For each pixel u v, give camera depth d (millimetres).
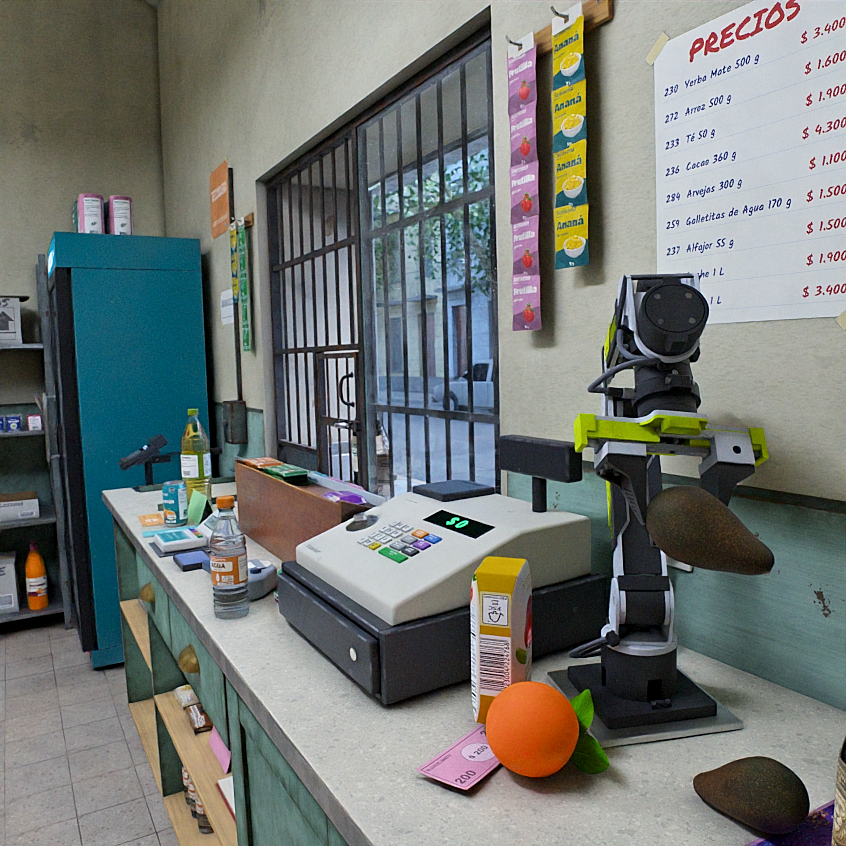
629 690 836
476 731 821
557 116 1144
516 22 1273
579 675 909
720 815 651
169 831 1973
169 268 3088
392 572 982
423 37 1549
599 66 1107
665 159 1010
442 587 924
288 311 2716
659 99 1010
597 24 1095
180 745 1692
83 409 2937
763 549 565
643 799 682
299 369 2754
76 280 2892
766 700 867
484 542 989
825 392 833
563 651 1041
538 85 1235
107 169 3914
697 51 948
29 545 3816
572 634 1039
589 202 1150
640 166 1053
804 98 825
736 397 940
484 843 627
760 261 893
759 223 890
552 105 1208
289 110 2273
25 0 3635
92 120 3855
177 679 1989
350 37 1859
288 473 1576
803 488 865
